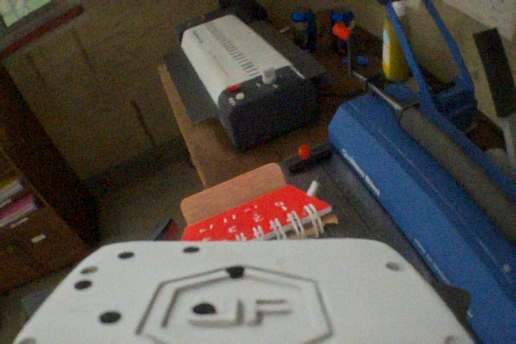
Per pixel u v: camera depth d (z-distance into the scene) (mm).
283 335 57
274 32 839
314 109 644
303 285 75
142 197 1737
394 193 384
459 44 595
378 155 408
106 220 1679
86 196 1671
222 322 61
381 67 765
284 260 89
